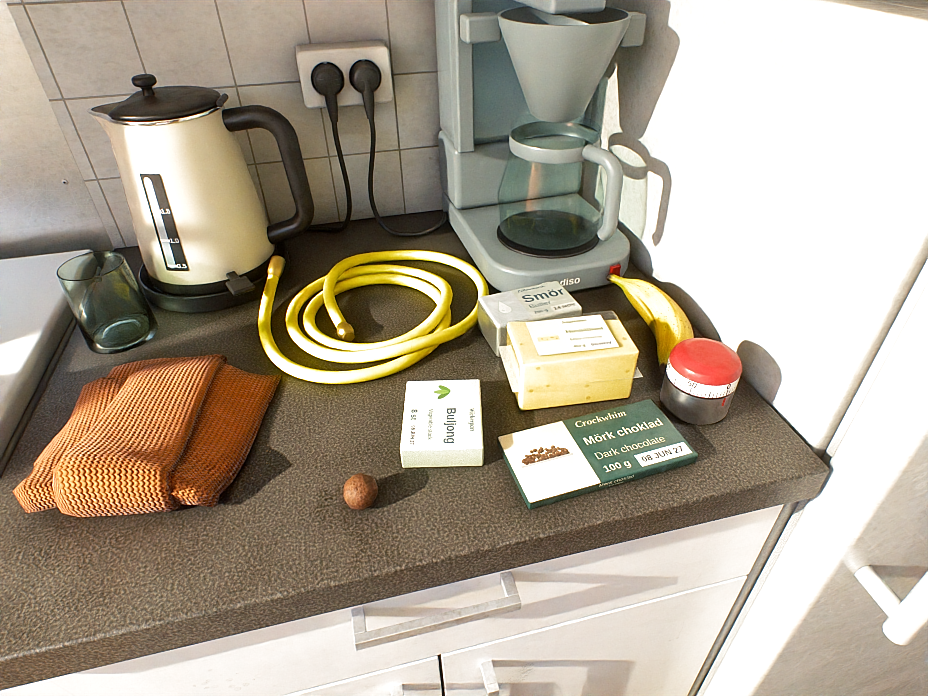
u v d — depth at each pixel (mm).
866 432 457
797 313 508
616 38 574
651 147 694
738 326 589
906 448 429
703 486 479
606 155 617
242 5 690
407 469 498
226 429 522
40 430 542
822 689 748
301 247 819
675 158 649
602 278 703
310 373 582
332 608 434
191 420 506
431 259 774
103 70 695
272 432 535
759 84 508
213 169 633
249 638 470
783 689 706
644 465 483
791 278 508
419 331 625
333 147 813
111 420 492
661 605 621
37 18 652
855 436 468
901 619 494
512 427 535
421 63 776
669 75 635
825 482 508
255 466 503
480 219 785
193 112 601
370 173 792
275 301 710
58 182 758
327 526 454
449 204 834
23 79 684
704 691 808
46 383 619
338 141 751
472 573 452
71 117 716
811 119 460
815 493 509
